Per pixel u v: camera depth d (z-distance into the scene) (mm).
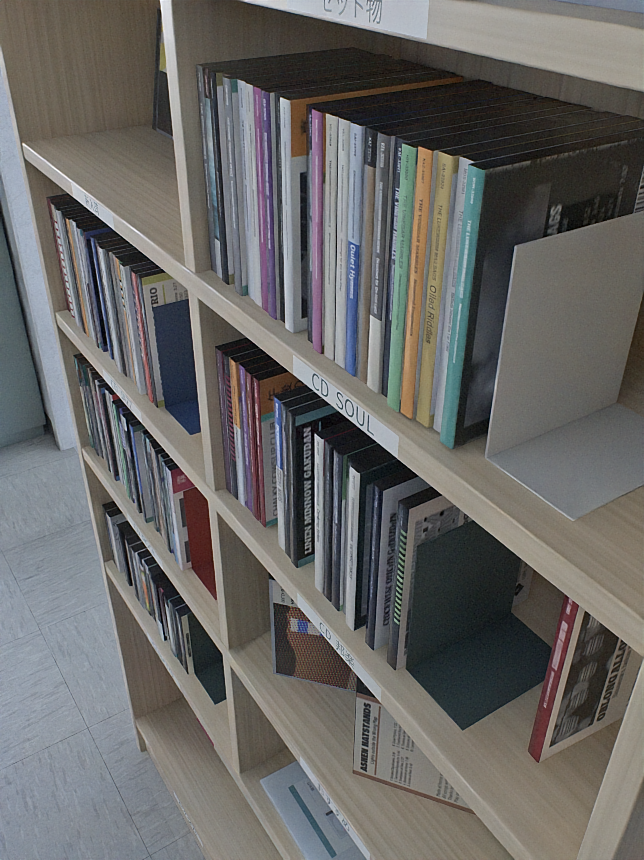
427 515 504
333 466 555
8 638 1797
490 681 566
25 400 2354
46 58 898
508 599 608
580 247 384
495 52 307
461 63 579
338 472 549
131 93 966
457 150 372
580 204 391
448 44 326
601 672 492
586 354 429
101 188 789
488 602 593
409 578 527
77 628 1822
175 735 1480
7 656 1756
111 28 920
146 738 1475
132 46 941
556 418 443
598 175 388
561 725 503
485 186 352
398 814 710
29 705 1652
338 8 376
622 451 429
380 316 450
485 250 371
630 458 424
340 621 613
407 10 339
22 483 2255
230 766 1001
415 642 564
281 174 495
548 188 374
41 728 1608
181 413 846
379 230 426
